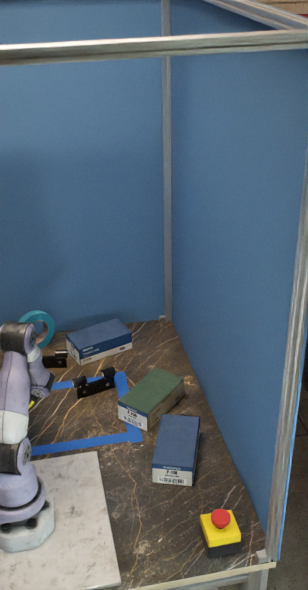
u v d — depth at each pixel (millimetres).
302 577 2142
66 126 1748
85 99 1722
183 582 1295
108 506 1452
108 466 1558
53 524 1376
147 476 1528
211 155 1432
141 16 1647
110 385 1807
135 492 1486
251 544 1357
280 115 1025
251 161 1182
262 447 1324
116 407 1745
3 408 1253
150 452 1596
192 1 1432
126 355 1951
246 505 1447
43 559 1322
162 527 1399
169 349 1974
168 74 1713
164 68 1704
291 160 1003
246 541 1364
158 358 1935
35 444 1628
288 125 999
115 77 1709
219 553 1329
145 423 1649
